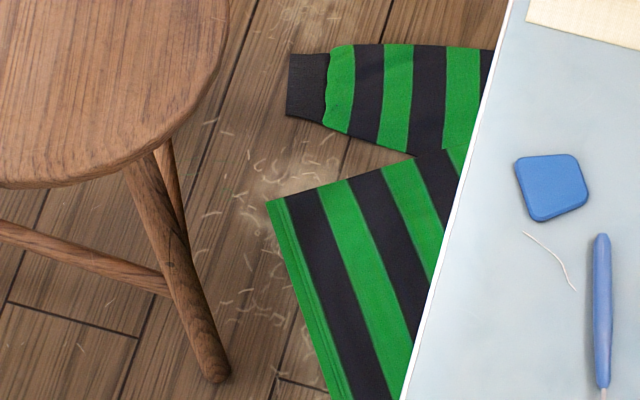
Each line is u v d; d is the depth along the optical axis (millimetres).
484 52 1876
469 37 1893
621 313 889
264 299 1755
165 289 1552
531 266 899
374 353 1726
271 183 1812
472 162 925
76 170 1218
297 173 1817
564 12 965
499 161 925
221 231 1787
